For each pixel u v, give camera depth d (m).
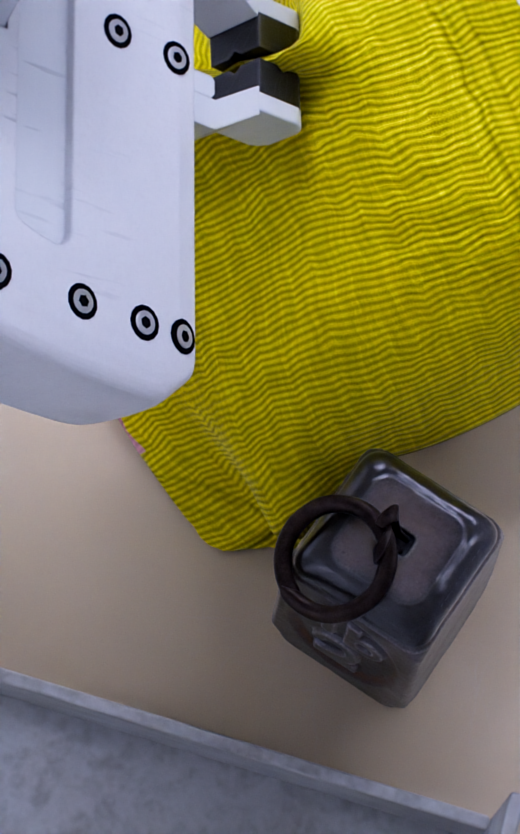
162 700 0.566
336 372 0.533
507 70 0.515
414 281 0.522
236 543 0.579
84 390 0.446
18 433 0.593
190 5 0.482
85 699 0.543
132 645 0.571
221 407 0.551
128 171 0.455
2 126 0.430
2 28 0.436
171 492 0.585
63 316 0.432
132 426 0.585
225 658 0.570
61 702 0.545
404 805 0.536
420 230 0.516
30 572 0.578
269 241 0.541
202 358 0.554
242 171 0.539
